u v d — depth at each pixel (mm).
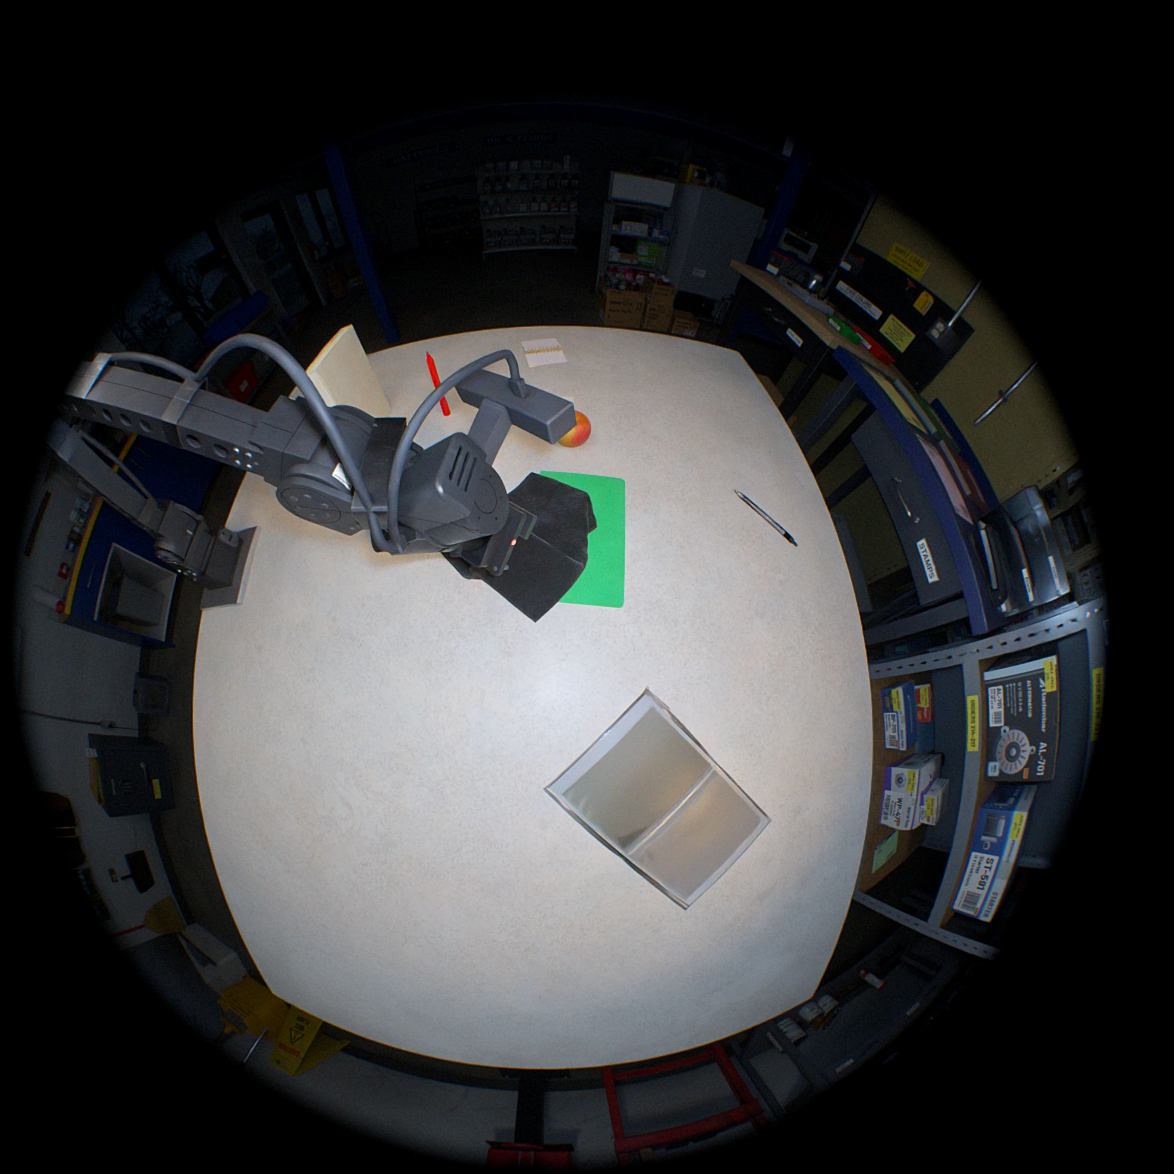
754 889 310
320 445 148
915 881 754
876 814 498
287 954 234
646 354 543
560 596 389
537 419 202
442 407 455
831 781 346
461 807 340
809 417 1020
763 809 341
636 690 377
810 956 256
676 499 442
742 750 361
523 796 346
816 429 608
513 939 294
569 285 1870
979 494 279
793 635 398
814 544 437
